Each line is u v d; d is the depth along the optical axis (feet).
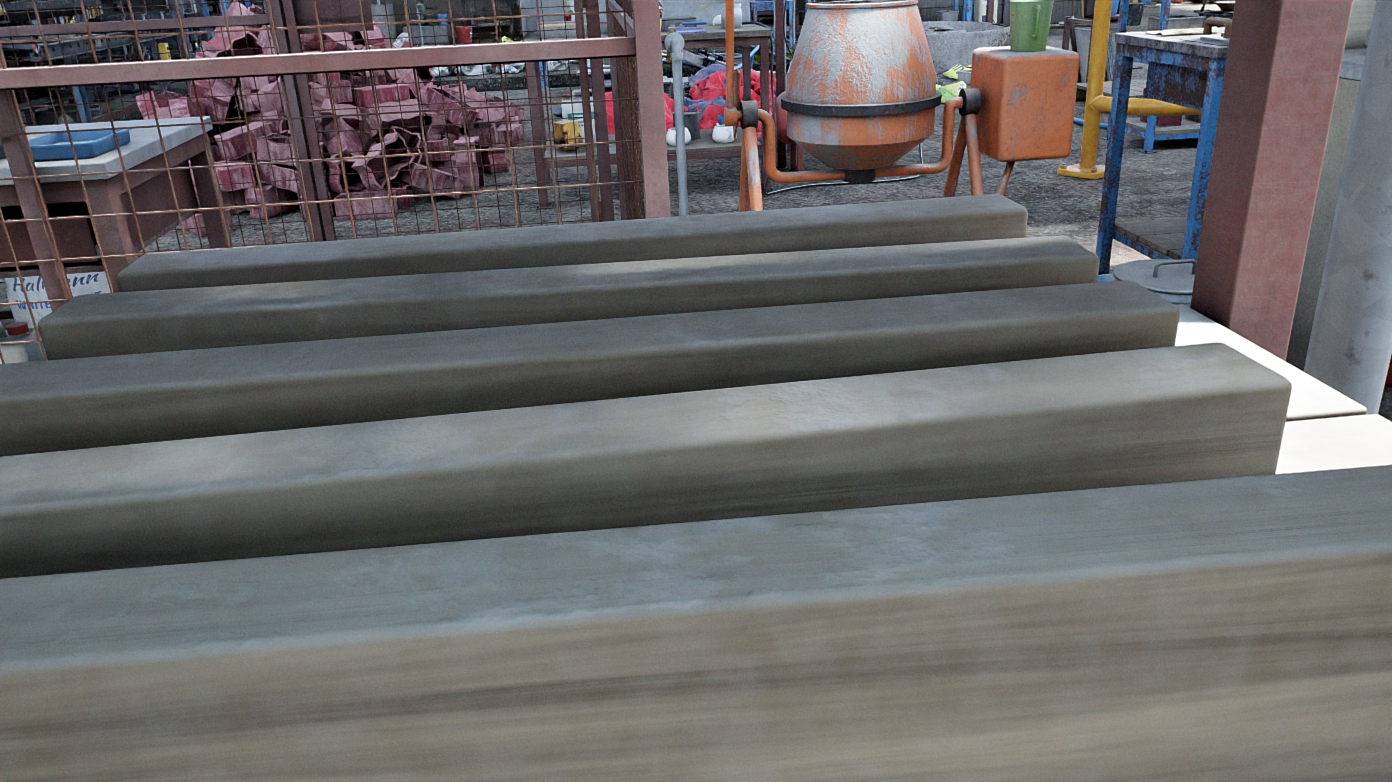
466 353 1.146
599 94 12.252
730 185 18.511
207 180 8.022
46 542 0.868
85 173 6.077
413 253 1.562
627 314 1.377
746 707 0.720
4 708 0.667
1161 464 0.998
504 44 6.010
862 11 9.315
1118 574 0.707
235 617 0.696
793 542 0.754
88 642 0.676
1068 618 0.716
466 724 0.704
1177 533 0.743
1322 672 0.755
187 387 1.100
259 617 0.694
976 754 0.755
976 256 1.412
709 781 0.742
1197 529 0.747
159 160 7.082
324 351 1.171
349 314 1.349
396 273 1.567
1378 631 0.745
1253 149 1.817
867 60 9.346
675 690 0.709
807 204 16.901
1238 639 0.736
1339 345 2.263
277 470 0.897
